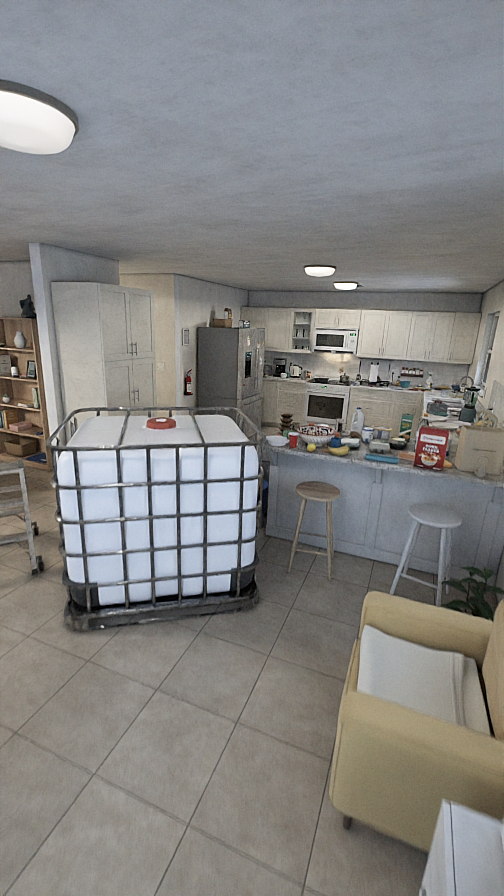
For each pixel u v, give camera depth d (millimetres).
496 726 1435
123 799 1636
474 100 1088
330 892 1392
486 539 3026
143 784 1692
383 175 1647
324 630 2589
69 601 2583
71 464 2222
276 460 3501
